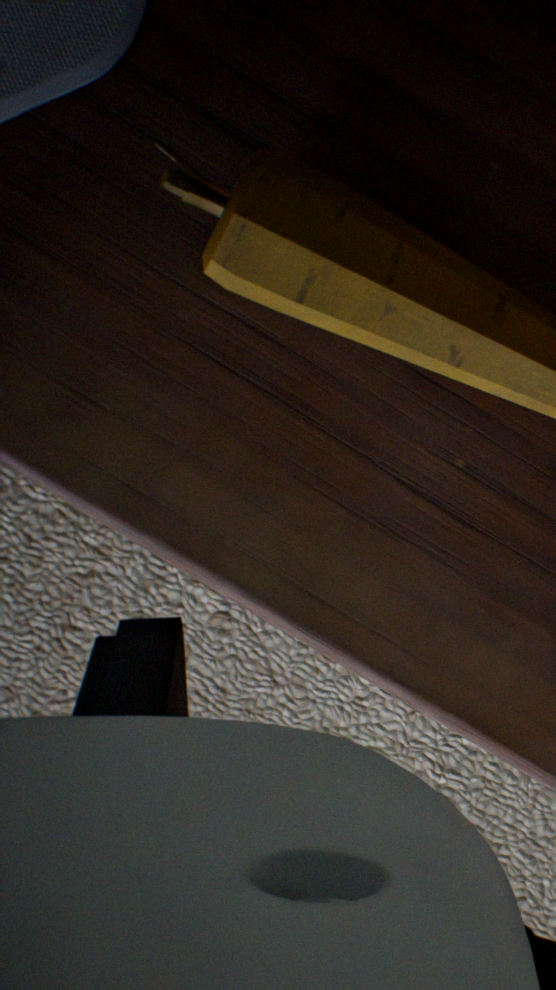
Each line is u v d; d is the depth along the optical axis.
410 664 0.510
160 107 0.473
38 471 0.491
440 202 0.484
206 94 0.473
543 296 0.491
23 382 0.485
